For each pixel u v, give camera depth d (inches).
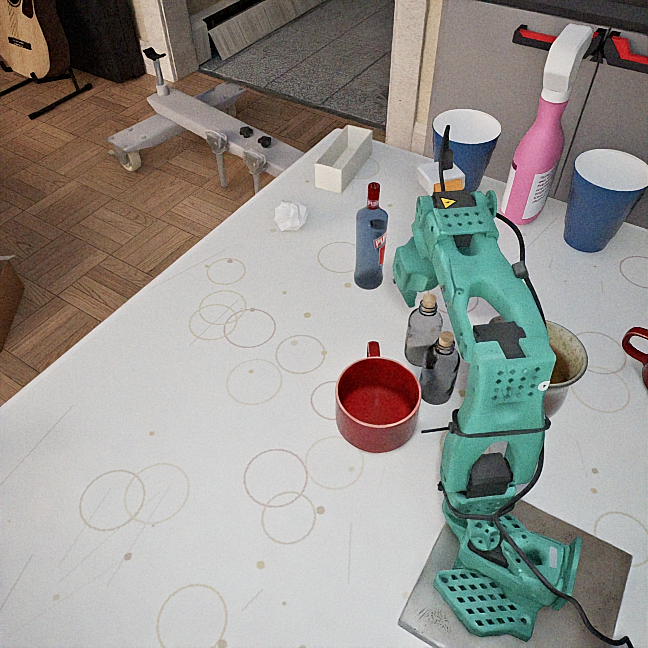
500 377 14.82
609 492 23.34
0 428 25.80
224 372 27.67
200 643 19.94
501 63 47.91
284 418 25.91
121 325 29.77
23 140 96.99
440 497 23.32
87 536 22.49
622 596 20.12
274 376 27.46
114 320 30.01
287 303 30.61
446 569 20.80
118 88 108.62
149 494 23.61
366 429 23.05
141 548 22.15
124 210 83.79
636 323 29.28
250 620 20.41
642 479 23.68
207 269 32.45
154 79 110.78
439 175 21.35
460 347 16.29
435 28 76.21
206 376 27.53
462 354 16.31
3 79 111.97
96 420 26.00
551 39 43.35
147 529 22.64
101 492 23.70
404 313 30.00
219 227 34.90
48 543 22.33
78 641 20.04
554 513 22.80
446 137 21.04
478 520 18.84
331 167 35.81
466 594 19.63
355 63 113.83
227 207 83.85
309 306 30.44
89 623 20.42
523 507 22.29
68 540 22.40
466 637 19.33
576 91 46.06
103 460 24.67
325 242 33.81
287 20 126.69
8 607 20.81
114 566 21.72
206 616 20.52
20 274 75.18
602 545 21.27
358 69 112.10
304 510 23.06
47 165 91.88
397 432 23.32
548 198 36.28
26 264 76.45
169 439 25.29
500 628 18.93
